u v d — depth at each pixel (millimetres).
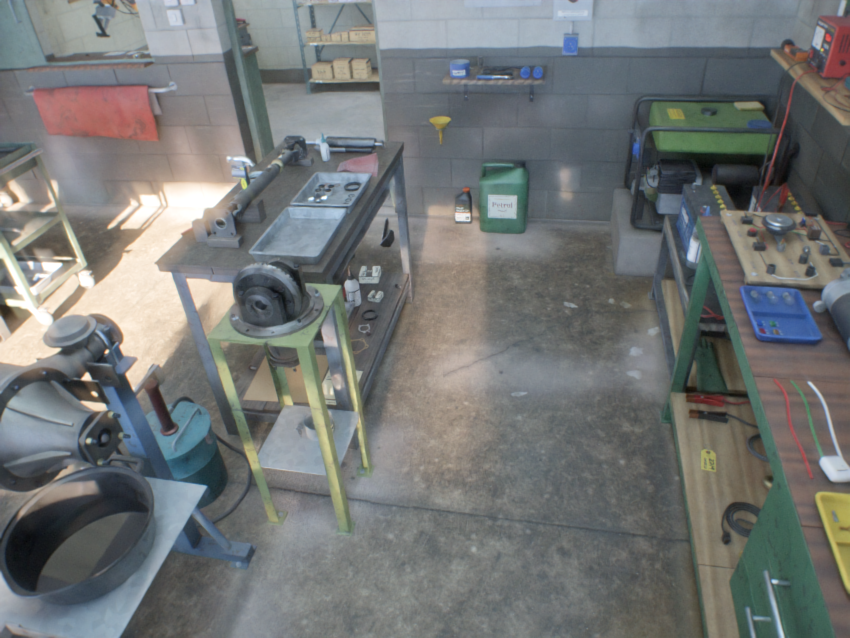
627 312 3091
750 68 3201
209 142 4100
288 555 2083
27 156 2966
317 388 1738
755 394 1332
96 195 4548
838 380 1334
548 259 3548
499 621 1856
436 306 3231
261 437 2539
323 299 1823
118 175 4401
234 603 1950
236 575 2031
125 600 1525
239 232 2186
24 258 3608
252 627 1882
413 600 1928
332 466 1933
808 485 1116
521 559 2022
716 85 3285
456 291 3334
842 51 2002
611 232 3705
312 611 1915
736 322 1523
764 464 2074
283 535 2149
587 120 3538
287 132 5631
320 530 2158
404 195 2930
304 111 6120
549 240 3726
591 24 3233
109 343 1571
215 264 2011
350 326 2870
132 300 3455
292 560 2067
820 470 1142
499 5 3155
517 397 2644
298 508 2240
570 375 2737
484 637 1819
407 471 2352
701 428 2225
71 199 4616
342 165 2584
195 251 2092
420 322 3125
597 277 3366
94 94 3912
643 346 2869
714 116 3048
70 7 4742
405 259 3171
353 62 6354
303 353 1665
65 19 4701
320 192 2387
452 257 3628
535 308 3165
